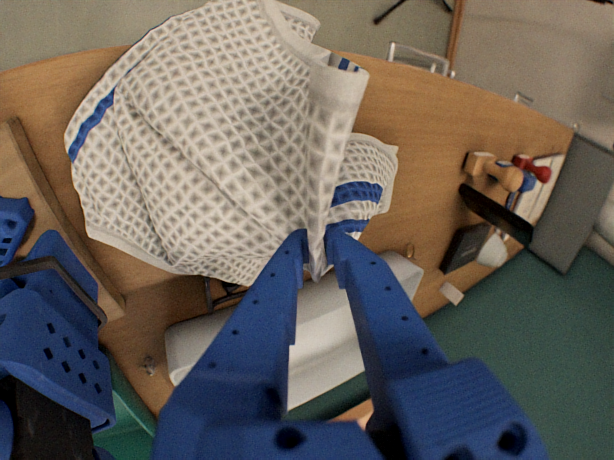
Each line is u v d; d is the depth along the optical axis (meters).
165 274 0.193
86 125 0.104
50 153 0.111
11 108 0.086
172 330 0.210
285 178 0.105
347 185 0.130
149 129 0.113
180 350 0.194
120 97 0.107
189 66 0.100
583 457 0.262
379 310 0.066
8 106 0.084
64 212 0.129
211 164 0.097
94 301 0.099
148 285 0.189
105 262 0.161
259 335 0.062
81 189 0.124
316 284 0.270
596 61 0.694
